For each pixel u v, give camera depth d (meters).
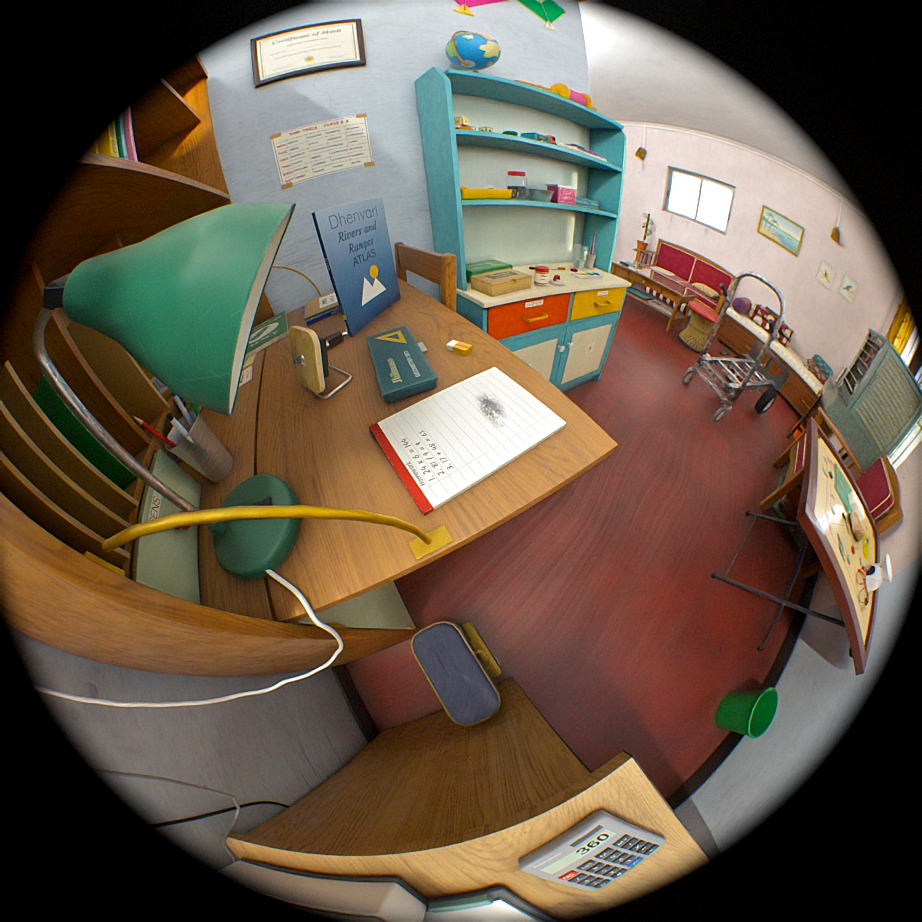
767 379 1.154
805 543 0.316
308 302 0.686
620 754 0.115
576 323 1.024
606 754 0.434
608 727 0.505
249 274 0.076
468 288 0.839
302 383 0.416
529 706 0.380
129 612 0.056
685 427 1.229
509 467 0.300
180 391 0.094
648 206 1.999
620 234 2.717
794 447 0.765
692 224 1.642
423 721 0.561
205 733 0.135
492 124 0.452
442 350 0.451
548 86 0.295
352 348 0.489
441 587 0.894
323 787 0.203
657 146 1.132
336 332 0.505
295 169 0.393
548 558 0.922
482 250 0.901
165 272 0.053
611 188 0.670
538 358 1.076
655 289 1.790
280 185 0.413
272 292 0.671
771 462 0.998
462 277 0.781
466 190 0.558
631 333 1.861
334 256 0.380
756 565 0.696
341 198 0.547
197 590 0.212
